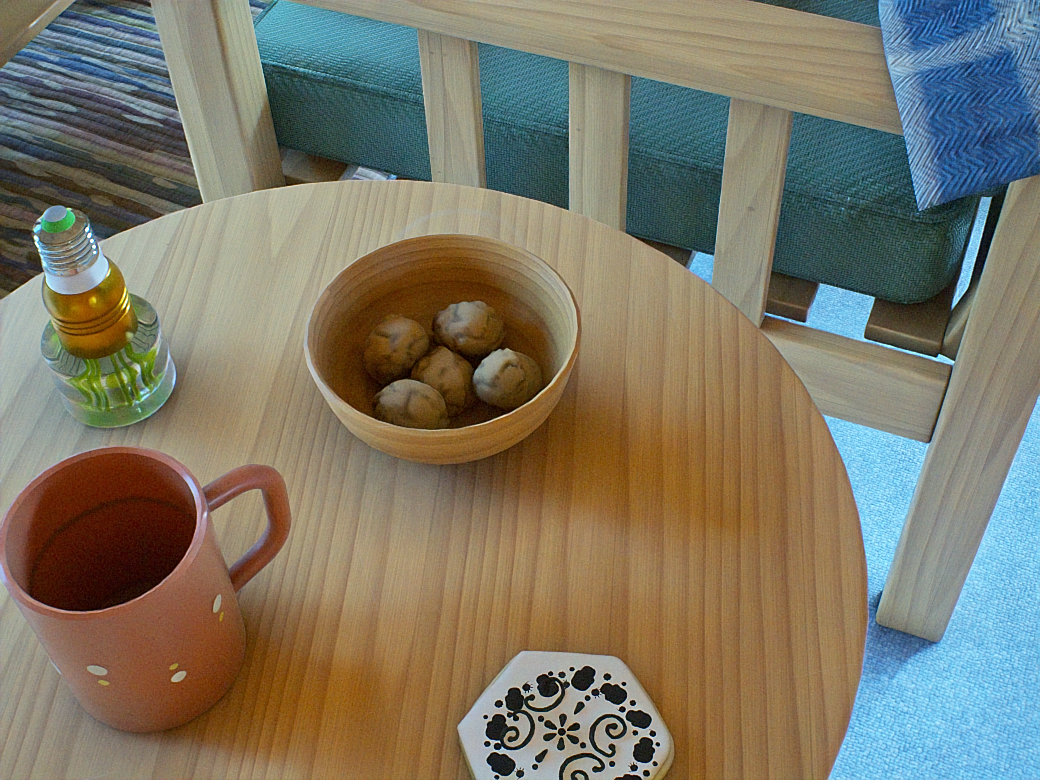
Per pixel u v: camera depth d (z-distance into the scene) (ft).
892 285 3.211
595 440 2.185
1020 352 2.975
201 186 3.662
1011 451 3.207
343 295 2.197
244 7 3.277
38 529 1.800
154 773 1.835
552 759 1.796
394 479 2.147
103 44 5.888
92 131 5.483
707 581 2.007
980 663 3.838
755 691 1.888
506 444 2.050
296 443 2.200
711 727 1.855
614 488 2.122
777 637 1.942
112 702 1.800
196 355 2.331
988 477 3.300
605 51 2.766
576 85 2.983
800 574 2.010
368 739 1.859
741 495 2.106
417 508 2.109
